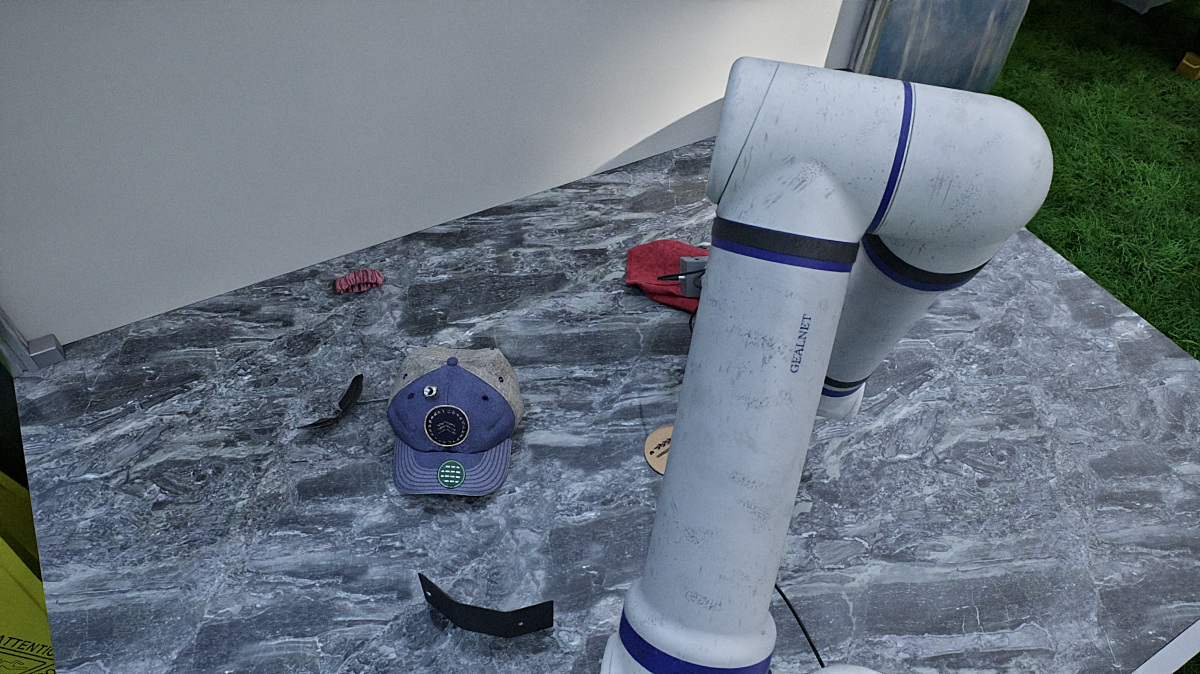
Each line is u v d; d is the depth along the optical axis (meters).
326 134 1.391
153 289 1.427
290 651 1.095
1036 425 1.408
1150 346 1.545
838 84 0.675
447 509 1.245
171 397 1.353
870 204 0.681
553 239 1.653
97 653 1.081
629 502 1.269
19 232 1.239
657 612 0.787
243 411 1.342
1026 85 3.783
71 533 1.188
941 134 0.654
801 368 0.714
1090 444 1.388
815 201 0.677
